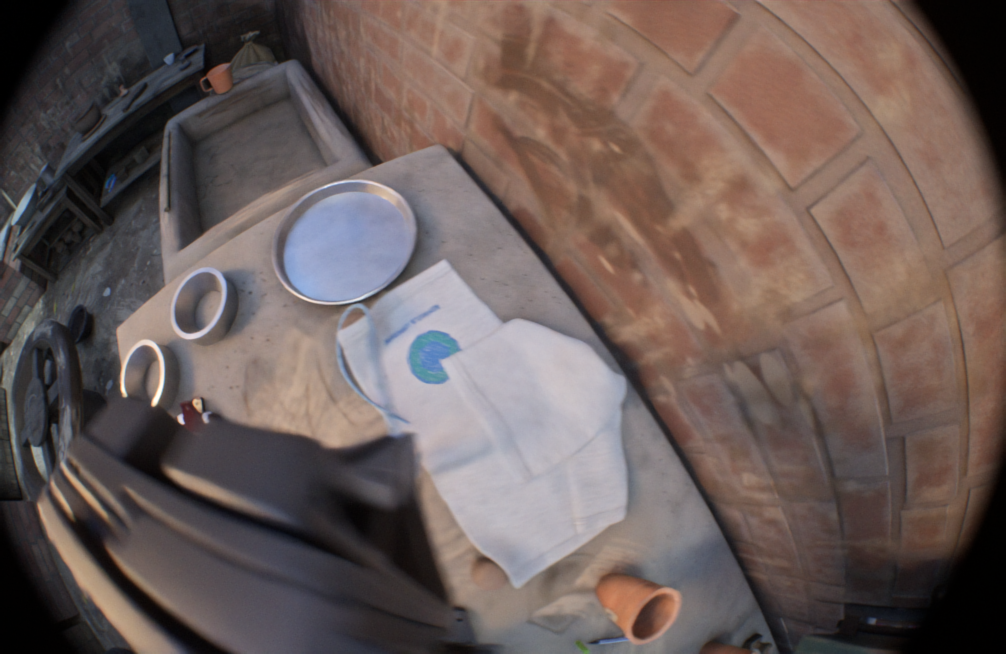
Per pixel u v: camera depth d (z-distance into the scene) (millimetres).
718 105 165
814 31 65
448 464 303
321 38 721
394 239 404
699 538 351
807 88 97
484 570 267
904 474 93
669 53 165
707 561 339
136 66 616
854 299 135
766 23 90
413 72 459
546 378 375
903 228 77
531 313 414
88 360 727
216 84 725
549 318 417
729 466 331
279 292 348
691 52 151
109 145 817
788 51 91
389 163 451
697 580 325
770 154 151
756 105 138
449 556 292
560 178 357
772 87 119
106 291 864
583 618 285
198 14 691
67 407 370
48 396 338
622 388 374
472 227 440
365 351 329
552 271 477
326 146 824
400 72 497
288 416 305
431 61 403
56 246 667
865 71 51
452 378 355
